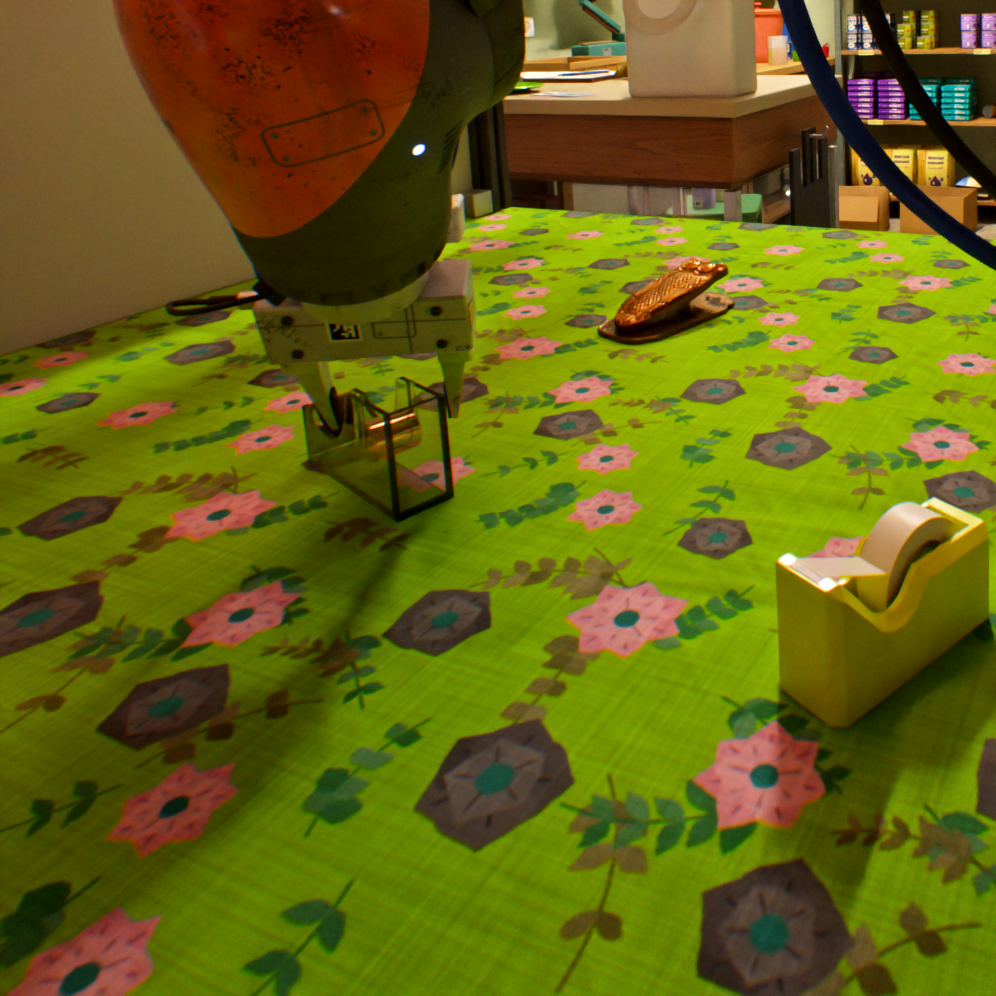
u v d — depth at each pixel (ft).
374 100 1.292
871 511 1.817
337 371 2.619
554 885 1.057
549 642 1.466
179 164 3.312
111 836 1.138
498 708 1.330
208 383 2.559
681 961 0.969
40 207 2.911
